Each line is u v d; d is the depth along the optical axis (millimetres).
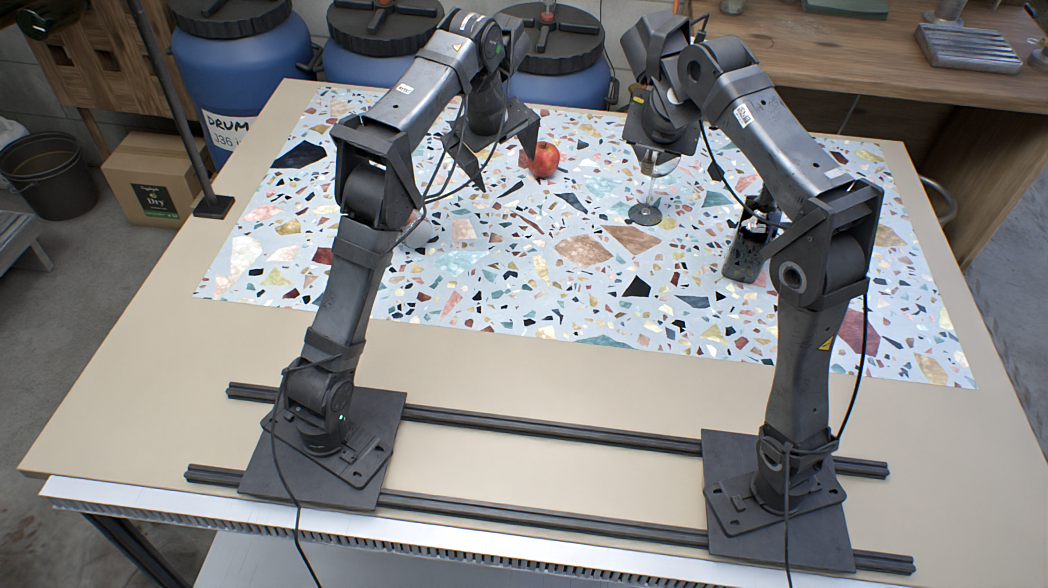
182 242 1250
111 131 2608
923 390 1099
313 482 917
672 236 1321
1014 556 919
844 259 688
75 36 2056
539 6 1903
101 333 2192
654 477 974
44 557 1712
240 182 1373
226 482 921
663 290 1222
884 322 1194
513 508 911
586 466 980
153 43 1056
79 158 2454
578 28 1795
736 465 963
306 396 856
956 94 1540
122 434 981
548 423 1002
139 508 913
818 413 810
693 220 1355
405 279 1212
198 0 1835
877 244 1332
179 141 2455
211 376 1055
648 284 1230
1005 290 2512
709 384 1088
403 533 905
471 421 999
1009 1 1846
